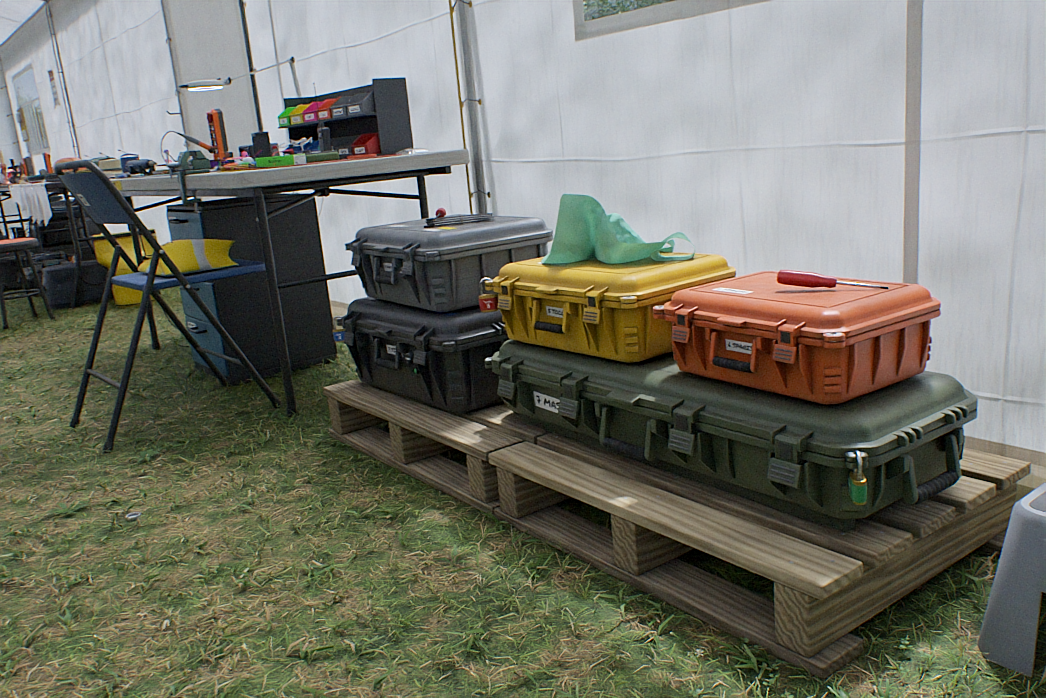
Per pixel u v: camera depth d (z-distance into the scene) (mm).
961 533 1477
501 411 2108
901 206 1771
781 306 1364
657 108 2230
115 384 2596
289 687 1344
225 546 1831
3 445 2708
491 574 1633
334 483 2151
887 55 1729
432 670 1353
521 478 1794
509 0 2604
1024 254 1603
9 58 9248
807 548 1319
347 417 2439
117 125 6388
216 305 3103
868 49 1756
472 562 1653
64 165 2589
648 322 1639
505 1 2619
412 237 2099
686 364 1555
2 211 8109
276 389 3066
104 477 2342
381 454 2259
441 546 1764
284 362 2680
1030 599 1204
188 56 4894
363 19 3289
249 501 2061
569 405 1732
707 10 2041
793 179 1957
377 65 3284
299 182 2483
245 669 1402
